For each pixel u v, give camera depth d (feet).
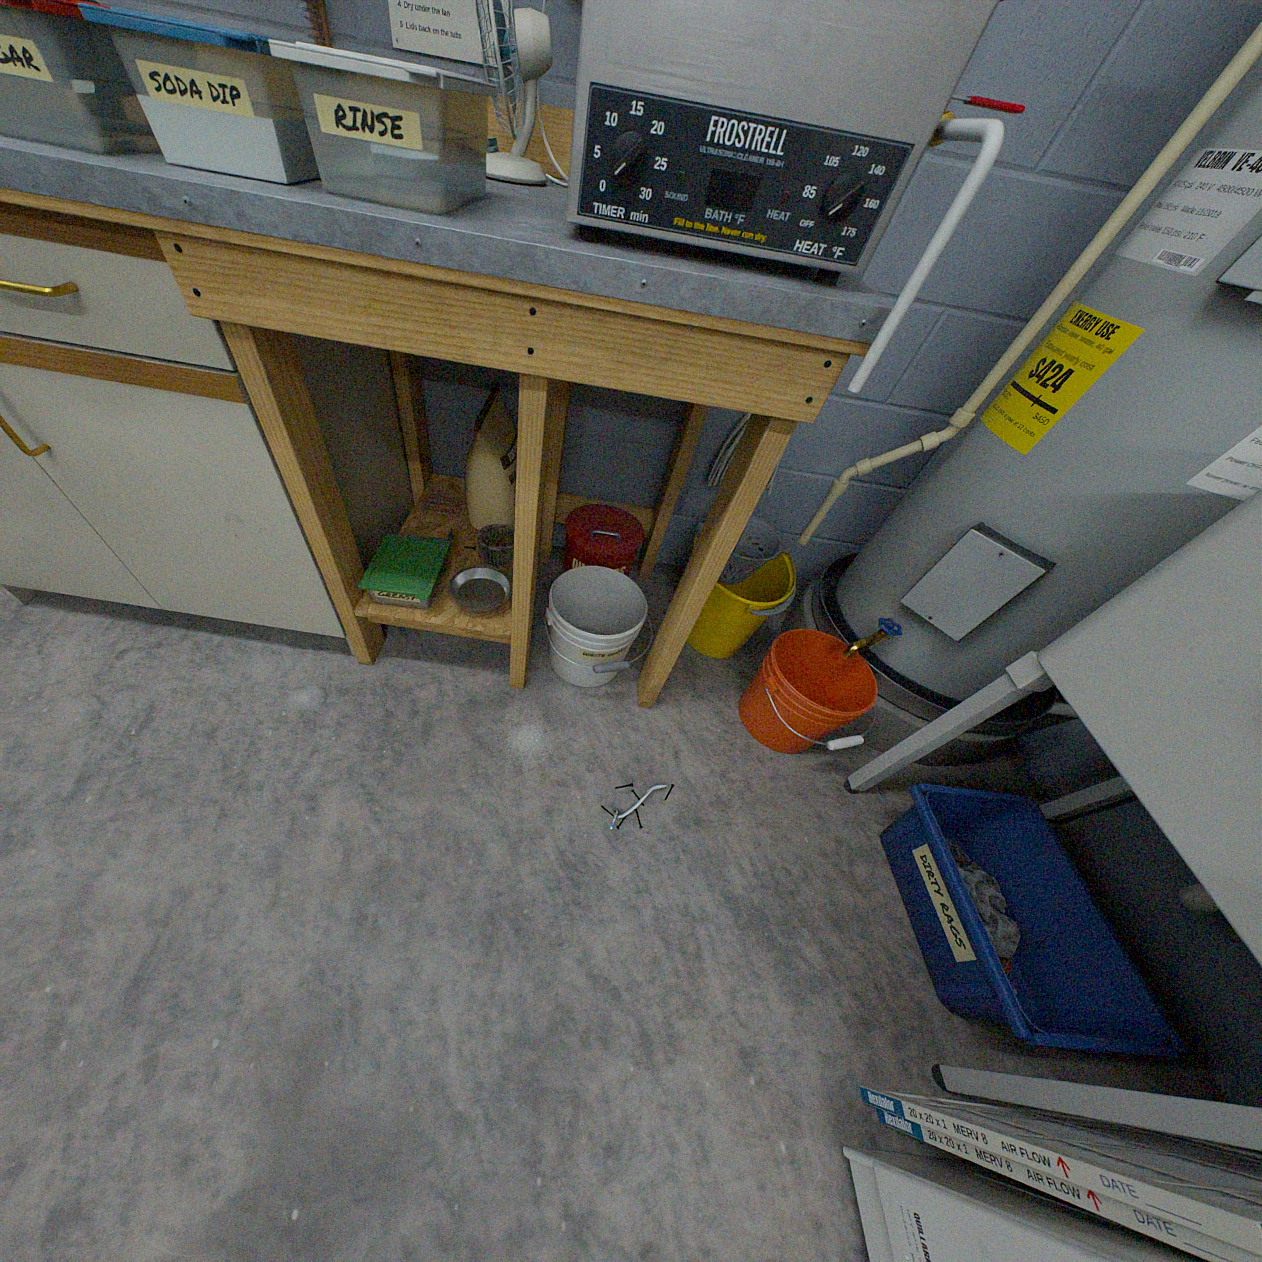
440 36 2.460
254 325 1.766
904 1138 2.331
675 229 1.512
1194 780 1.659
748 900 2.969
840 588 4.020
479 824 3.068
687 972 2.675
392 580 3.206
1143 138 2.489
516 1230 1.990
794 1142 2.273
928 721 3.527
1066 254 2.868
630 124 1.346
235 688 3.492
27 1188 1.903
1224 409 1.953
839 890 3.080
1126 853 3.204
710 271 1.520
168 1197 1.933
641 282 1.502
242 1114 2.108
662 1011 2.543
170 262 1.635
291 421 2.258
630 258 1.495
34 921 2.460
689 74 1.265
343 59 1.285
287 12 2.463
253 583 3.129
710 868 3.069
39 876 2.589
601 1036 2.442
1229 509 2.117
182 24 1.288
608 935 2.746
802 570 4.992
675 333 1.641
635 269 1.481
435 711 3.577
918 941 2.914
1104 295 2.223
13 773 2.917
